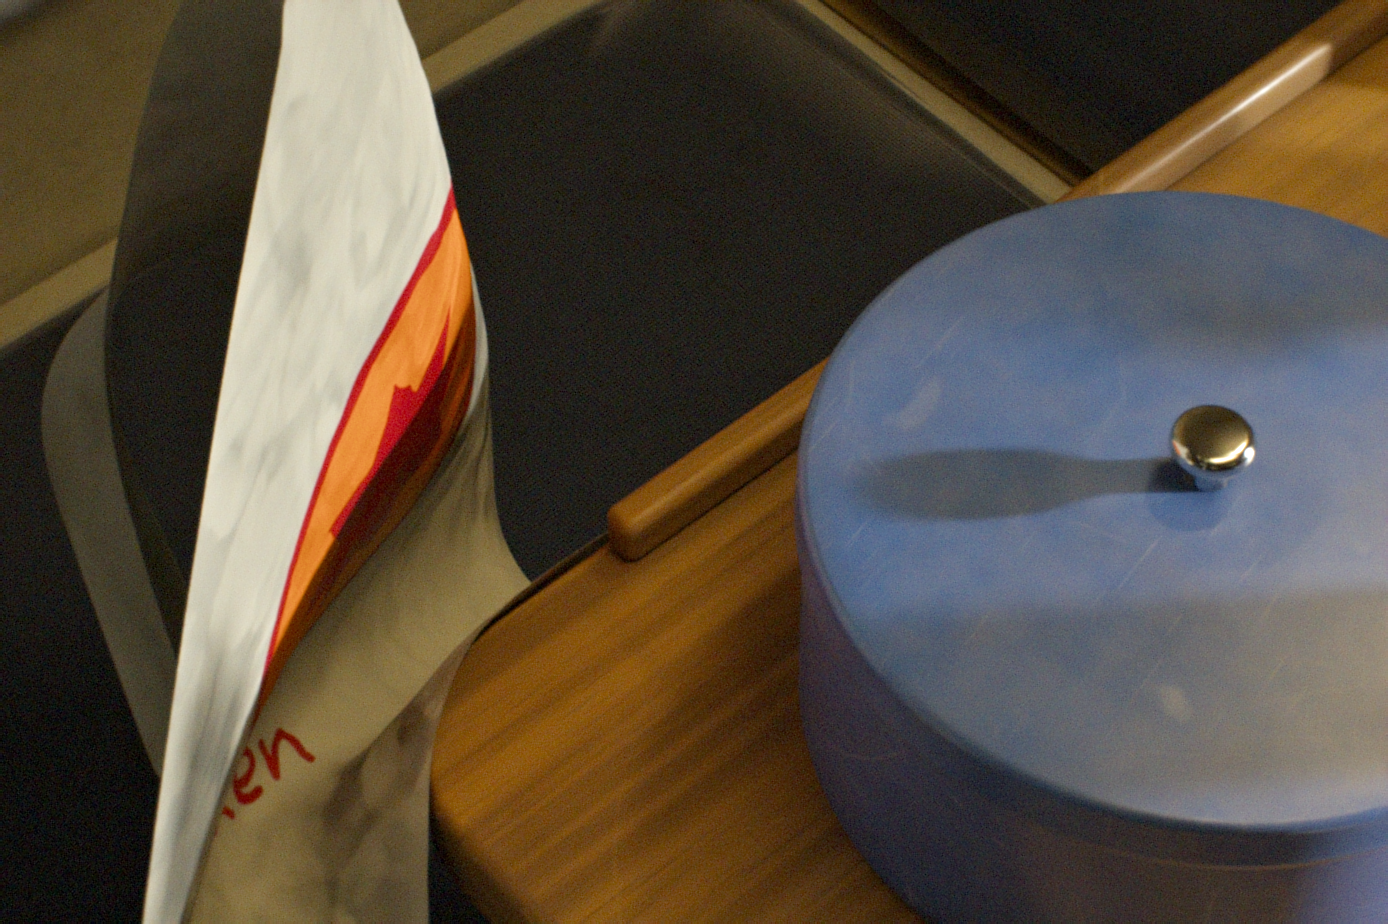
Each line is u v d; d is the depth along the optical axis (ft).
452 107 4.347
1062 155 4.594
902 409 2.399
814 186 4.231
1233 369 2.420
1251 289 2.481
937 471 2.356
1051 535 2.311
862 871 2.457
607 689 2.577
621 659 2.598
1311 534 2.308
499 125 4.317
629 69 4.391
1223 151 3.002
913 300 2.478
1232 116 2.971
